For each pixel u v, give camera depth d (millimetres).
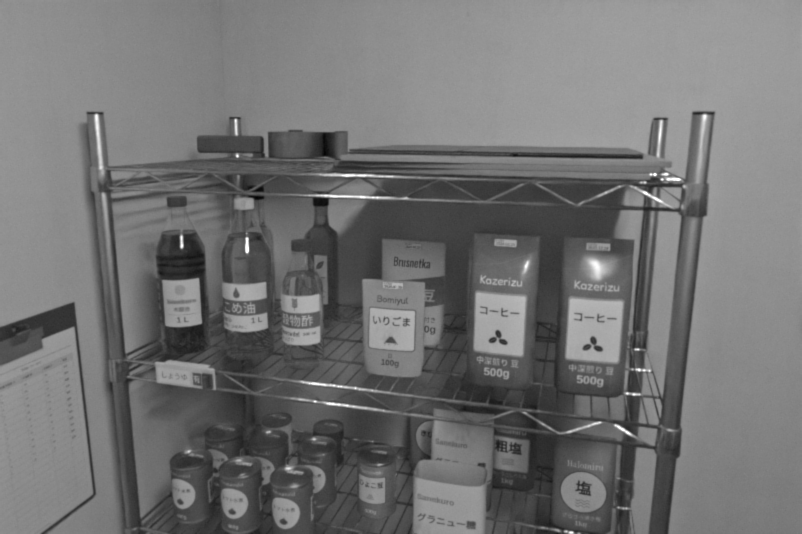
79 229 1004
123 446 1078
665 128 1126
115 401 1063
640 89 1151
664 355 1235
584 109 1184
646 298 1192
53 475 973
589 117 1184
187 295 1046
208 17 1307
